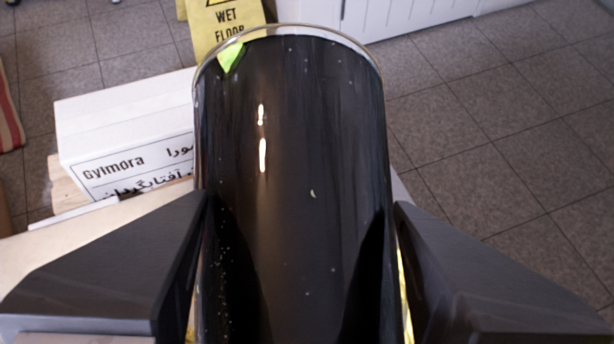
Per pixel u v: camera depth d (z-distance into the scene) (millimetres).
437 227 119
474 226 1376
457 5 1831
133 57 1778
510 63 1774
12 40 1831
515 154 1528
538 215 1399
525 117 1620
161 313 79
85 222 430
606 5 1981
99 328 75
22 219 1379
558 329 80
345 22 1673
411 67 1757
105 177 1025
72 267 86
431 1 1757
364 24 1717
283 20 1785
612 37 1867
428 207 1412
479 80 1721
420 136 1568
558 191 1448
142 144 986
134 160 1016
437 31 1877
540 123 1605
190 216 113
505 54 1803
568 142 1558
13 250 414
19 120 1591
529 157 1522
